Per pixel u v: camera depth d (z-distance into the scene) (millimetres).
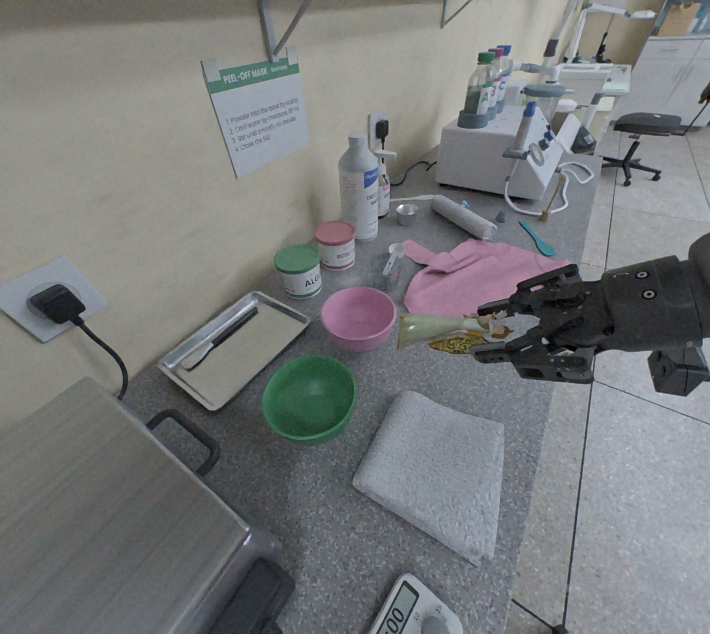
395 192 931
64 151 337
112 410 301
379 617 266
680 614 869
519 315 541
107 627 192
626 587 914
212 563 211
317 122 645
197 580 205
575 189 879
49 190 338
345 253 634
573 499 1081
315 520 338
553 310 291
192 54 406
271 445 400
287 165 619
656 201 2563
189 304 544
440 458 359
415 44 853
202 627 218
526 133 703
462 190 916
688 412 1279
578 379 249
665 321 218
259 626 235
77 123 338
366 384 458
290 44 524
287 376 427
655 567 942
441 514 317
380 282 628
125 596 202
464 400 431
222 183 512
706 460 1146
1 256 326
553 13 2282
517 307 336
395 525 331
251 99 498
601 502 1070
